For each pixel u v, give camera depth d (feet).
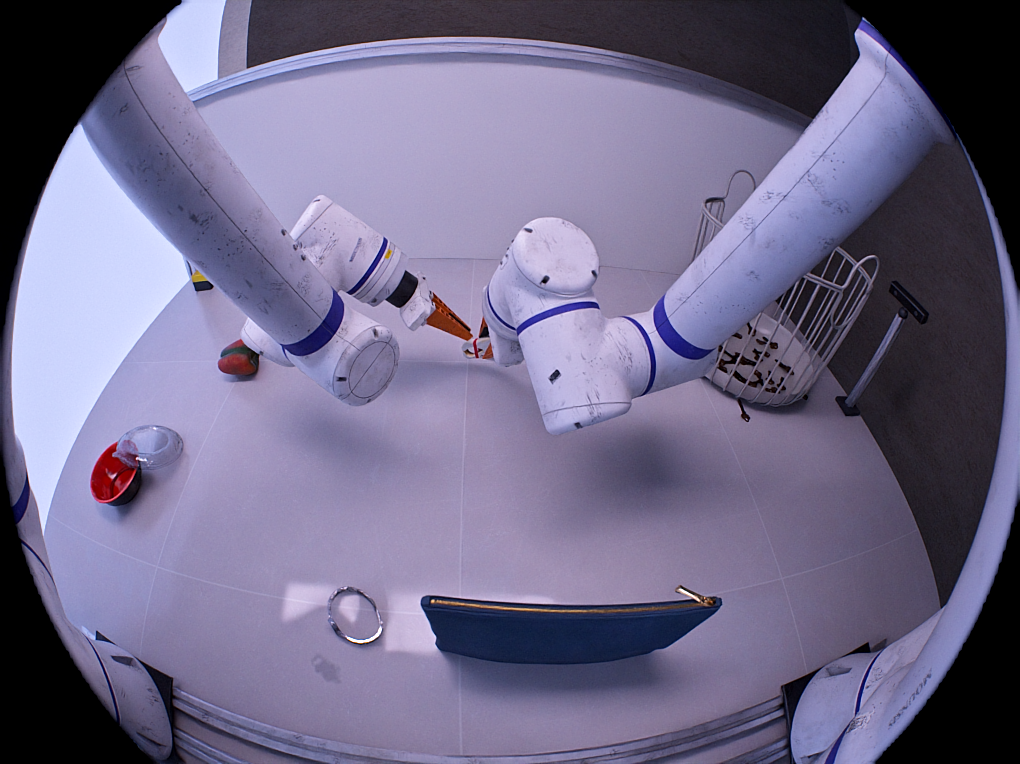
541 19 2.631
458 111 2.785
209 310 2.997
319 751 0.993
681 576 1.730
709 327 1.287
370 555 1.714
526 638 1.113
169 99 0.509
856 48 1.969
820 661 1.334
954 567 1.682
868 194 0.649
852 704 0.807
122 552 1.410
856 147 0.585
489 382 2.573
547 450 2.229
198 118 0.641
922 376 2.498
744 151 2.968
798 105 2.946
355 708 1.215
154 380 2.342
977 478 1.636
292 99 2.500
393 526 1.833
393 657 1.398
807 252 0.886
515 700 1.316
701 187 3.260
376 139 2.884
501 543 1.823
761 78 2.821
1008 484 0.173
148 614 1.235
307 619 1.452
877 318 3.108
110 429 1.960
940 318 2.200
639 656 1.458
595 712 1.284
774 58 2.608
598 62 2.414
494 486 2.043
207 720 0.918
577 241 1.455
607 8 2.514
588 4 2.497
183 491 1.775
